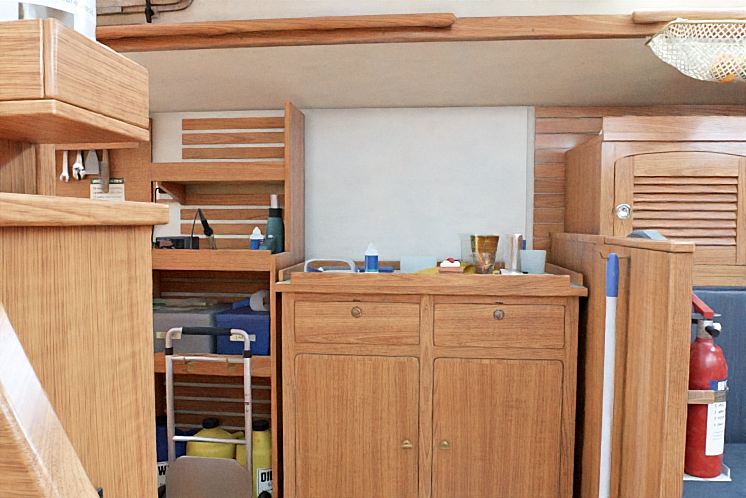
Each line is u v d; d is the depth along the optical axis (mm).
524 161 1991
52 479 176
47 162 455
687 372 1005
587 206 1699
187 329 1673
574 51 1572
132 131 409
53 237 328
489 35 1490
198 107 2057
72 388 347
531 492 1570
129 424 416
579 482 1584
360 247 2067
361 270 1877
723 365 1015
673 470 1016
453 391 1577
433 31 1503
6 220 275
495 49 1575
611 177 1563
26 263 305
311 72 1750
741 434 1483
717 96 1841
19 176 427
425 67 1699
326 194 2069
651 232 1266
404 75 1758
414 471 1601
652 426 1071
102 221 361
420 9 1504
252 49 1606
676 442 1013
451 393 1578
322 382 1614
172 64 1708
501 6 1481
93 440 369
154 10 1559
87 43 351
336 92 1901
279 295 1721
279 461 1730
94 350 371
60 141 428
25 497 173
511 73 1724
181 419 2166
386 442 1605
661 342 1038
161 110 2092
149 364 447
